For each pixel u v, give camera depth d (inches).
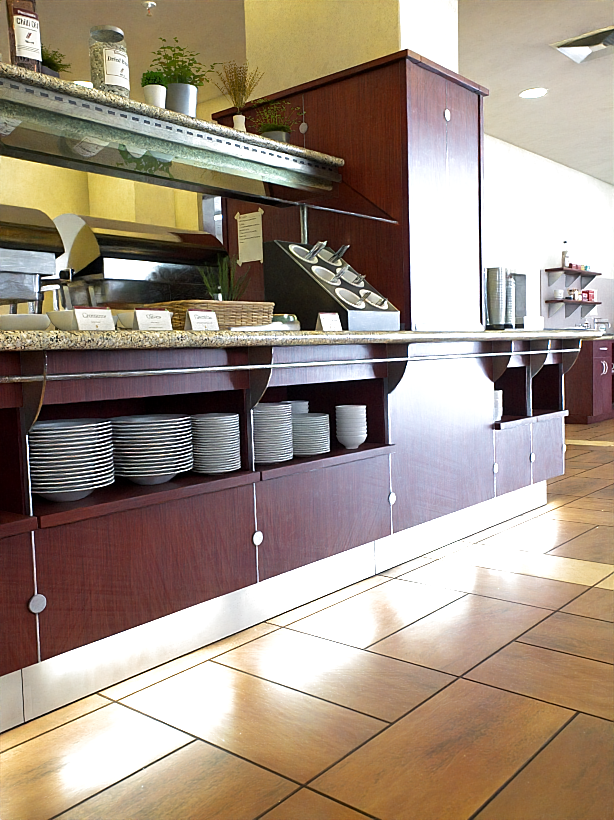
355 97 118.73
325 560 103.60
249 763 62.56
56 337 60.31
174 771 61.82
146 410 99.41
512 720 68.31
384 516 108.51
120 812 56.68
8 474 68.42
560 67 216.09
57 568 69.25
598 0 175.61
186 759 63.55
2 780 61.67
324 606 99.88
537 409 158.47
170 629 83.41
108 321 69.86
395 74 113.83
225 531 84.94
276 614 96.37
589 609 95.94
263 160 105.67
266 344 78.94
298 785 59.20
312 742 65.51
